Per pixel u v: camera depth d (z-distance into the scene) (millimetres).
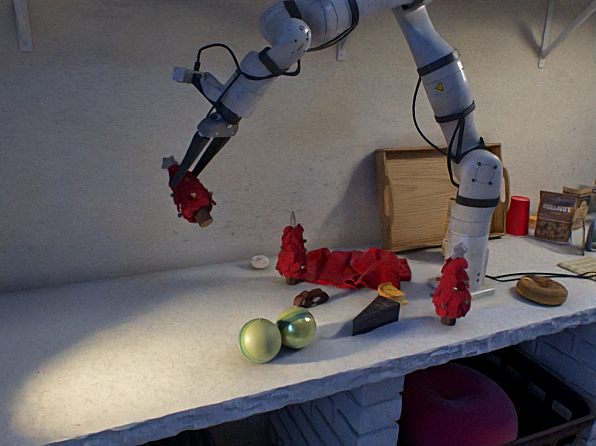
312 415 1199
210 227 1263
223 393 785
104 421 716
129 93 1087
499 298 1139
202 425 764
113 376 820
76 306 1051
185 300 1092
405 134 1420
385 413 972
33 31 979
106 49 1042
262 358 839
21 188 1057
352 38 1262
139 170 1147
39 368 835
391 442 1010
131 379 814
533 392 1518
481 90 1484
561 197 1500
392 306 1003
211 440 1238
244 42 1155
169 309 1050
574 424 1167
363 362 879
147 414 733
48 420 715
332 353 904
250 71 874
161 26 1072
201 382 811
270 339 837
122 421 717
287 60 866
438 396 1253
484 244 1106
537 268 1320
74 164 1086
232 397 777
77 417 722
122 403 756
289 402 827
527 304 1113
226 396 779
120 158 1122
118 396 771
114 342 920
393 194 1339
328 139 1323
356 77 1301
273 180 1294
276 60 858
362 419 952
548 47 1511
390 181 1339
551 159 1700
